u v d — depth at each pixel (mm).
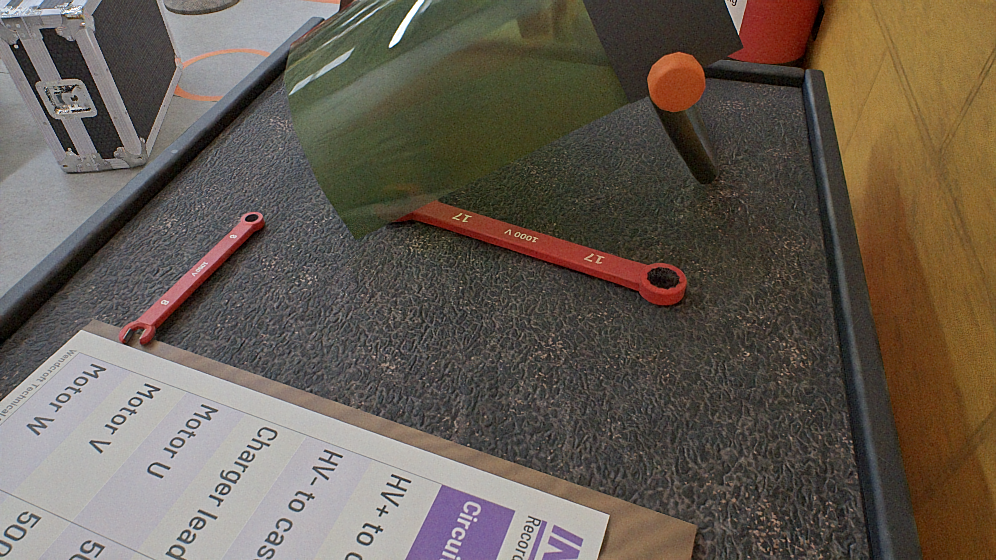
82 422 324
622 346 365
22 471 305
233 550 279
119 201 442
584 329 374
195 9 2623
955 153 441
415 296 393
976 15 446
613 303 388
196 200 461
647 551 280
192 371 347
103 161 1841
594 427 327
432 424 329
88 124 1765
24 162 1895
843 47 759
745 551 283
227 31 2522
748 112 543
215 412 328
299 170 486
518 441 322
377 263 414
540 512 290
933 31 512
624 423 329
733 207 453
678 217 445
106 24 1725
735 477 308
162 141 1971
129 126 1794
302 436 319
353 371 353
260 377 346
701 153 394
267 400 334
